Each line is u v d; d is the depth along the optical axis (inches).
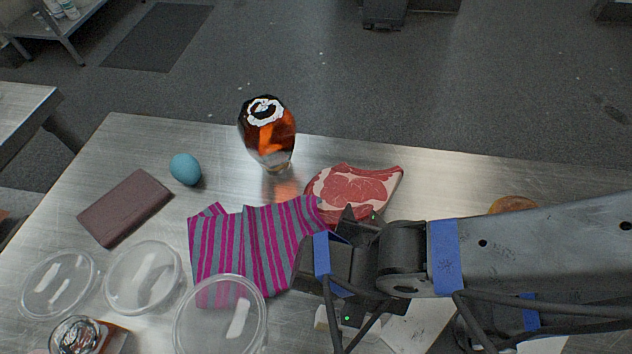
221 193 27.57
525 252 9.79
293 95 84.20
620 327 10.30
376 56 92.43
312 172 28.50
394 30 99.03
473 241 10.86
